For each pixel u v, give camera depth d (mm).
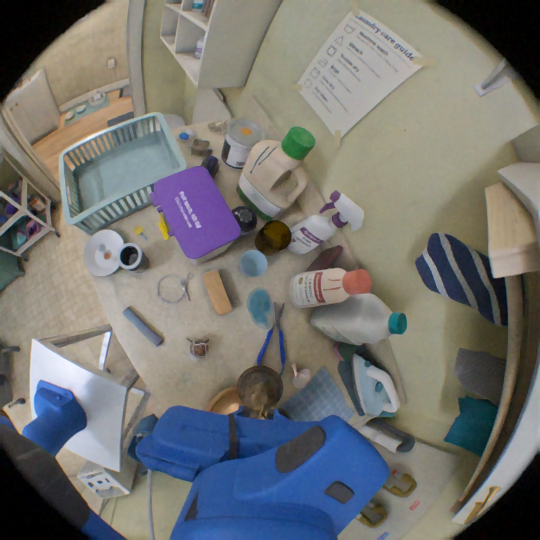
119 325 363
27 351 670
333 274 375
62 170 256
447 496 155
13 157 319
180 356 407
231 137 416
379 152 317
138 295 392
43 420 180
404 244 375
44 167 655
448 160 213
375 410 509
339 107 319
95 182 368
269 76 395
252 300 494
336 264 578
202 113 736
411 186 300
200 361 423
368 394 519
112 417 377
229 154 474
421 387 471
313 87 329
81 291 971
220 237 361
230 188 519
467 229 238
